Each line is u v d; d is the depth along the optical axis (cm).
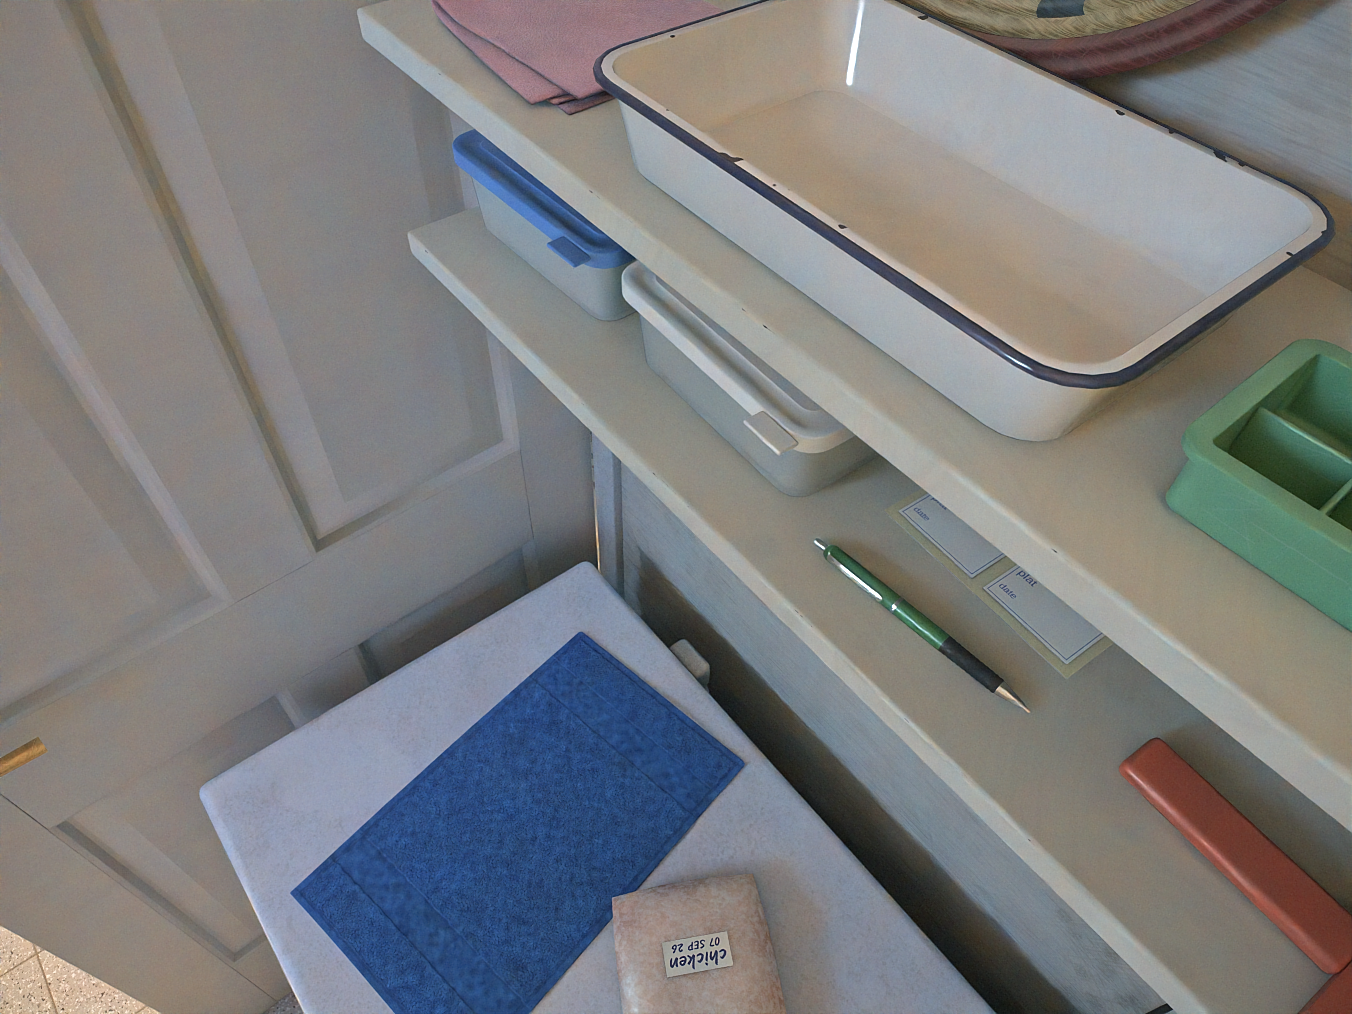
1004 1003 104.3
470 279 66.6
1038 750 44.5
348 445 95.0
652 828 97.3
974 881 96.4
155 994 134.5
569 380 60.2
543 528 127.0
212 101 66.6
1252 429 33.4
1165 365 37.7
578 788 99.9
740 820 98.6
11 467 73.3
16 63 57.5
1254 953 38.9
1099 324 39.6
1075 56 44.5
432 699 106.6
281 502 93.3
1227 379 37.9
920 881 106.6
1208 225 40.5
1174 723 45.7
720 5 59.7
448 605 124.5
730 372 50.8
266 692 109.7
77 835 104.5
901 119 50.2
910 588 50.4
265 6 65.1
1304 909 39.0
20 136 60.0
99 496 80.1
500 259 68.3
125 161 64.9
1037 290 41.0
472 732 103.7
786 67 50.6
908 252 42.6
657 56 45.3
